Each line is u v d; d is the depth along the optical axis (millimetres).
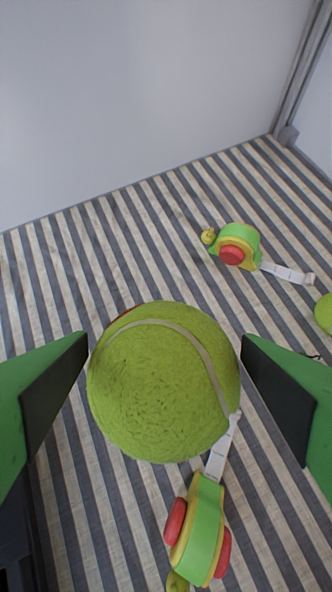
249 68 393
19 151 358
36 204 443
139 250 427
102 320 379
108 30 287
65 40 280
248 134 509
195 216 449
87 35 284
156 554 266
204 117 434
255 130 507
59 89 315
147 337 82
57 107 331
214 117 442
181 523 237
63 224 461
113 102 354
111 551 269
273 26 356
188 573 215
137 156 445
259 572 255
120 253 427
